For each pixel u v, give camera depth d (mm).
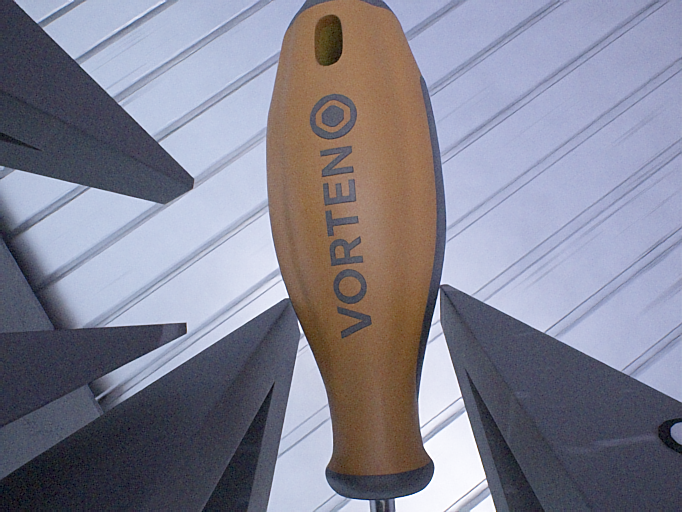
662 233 410
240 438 72
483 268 411
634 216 414
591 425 51
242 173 441
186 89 462
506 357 67
